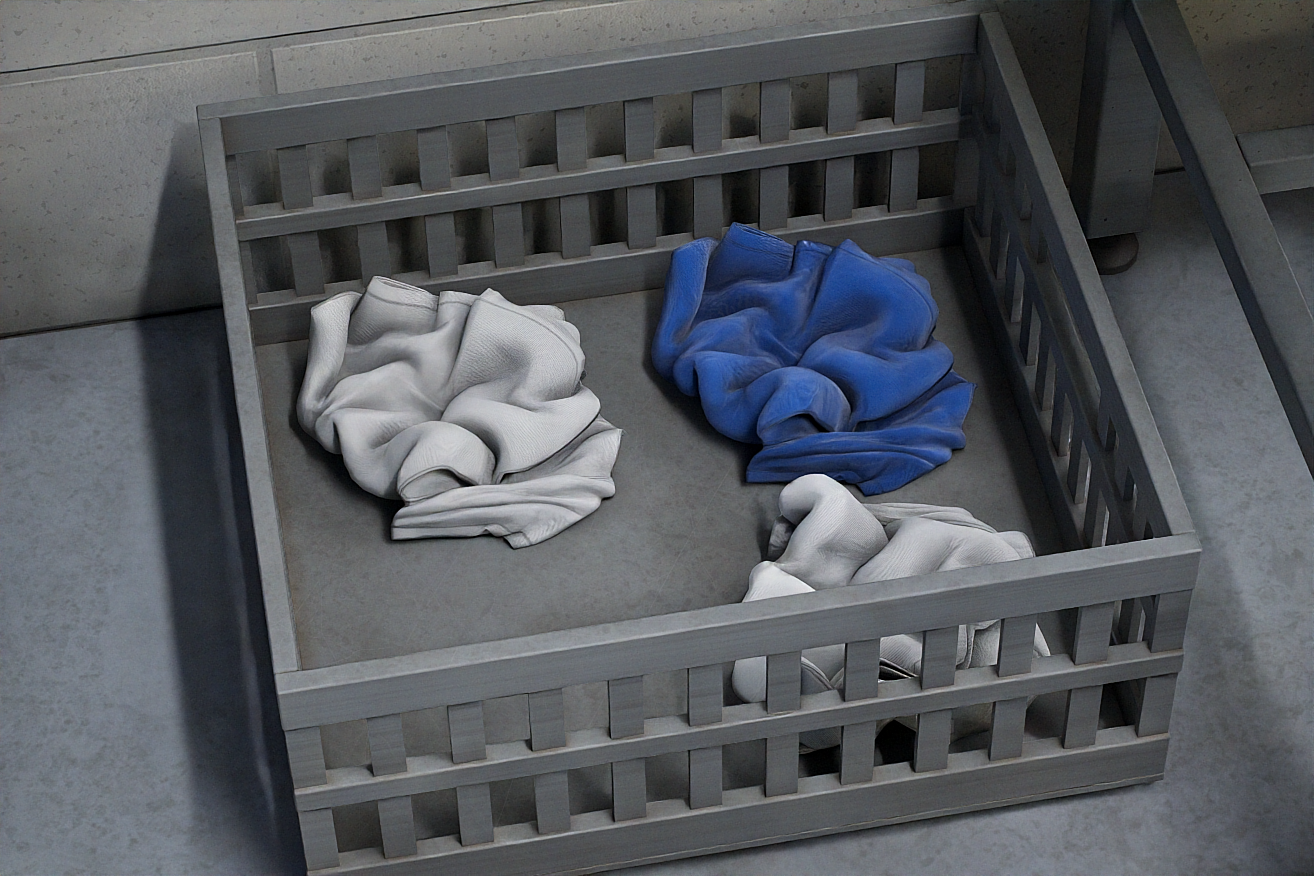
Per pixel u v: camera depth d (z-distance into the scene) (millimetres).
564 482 1820
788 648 1581
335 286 1911
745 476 1855
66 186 1875
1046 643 1776
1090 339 1691
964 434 1863
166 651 1804
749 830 1689
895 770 1685
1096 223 1944
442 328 1860
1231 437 1893
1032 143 1765
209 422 1911
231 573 1839
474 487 1803
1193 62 1769
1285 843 1712
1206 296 1965
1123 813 1726
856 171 1982
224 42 1818
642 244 1925
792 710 1623
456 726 1584
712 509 1840
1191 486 1869
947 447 1856
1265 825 1720
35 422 1913
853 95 1867
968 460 1861
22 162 1856
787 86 1853
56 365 1942
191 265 1939
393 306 1860
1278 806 1727
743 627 1562
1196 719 1764
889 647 1711
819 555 1759
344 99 1795
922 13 1833
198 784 1746
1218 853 1709
